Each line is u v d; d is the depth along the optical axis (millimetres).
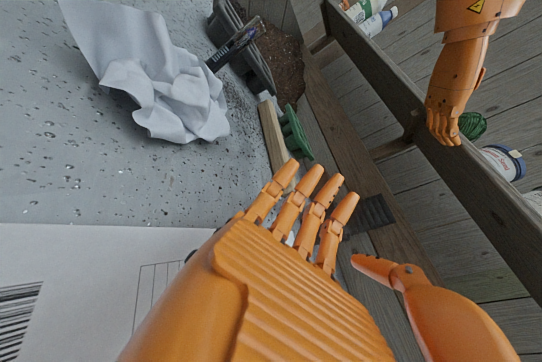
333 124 710
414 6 850
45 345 63
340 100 875
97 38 111
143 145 129
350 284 507
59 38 109
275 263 54
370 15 734
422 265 447
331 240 119
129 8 123
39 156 81
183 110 154
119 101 126
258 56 424
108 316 79
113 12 110
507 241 361
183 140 148
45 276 69
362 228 439
